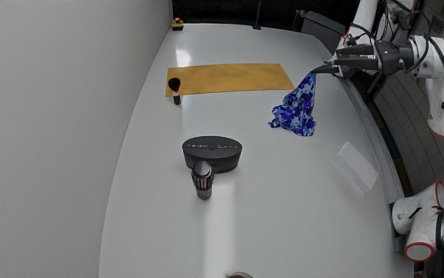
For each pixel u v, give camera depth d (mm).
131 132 640
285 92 787
